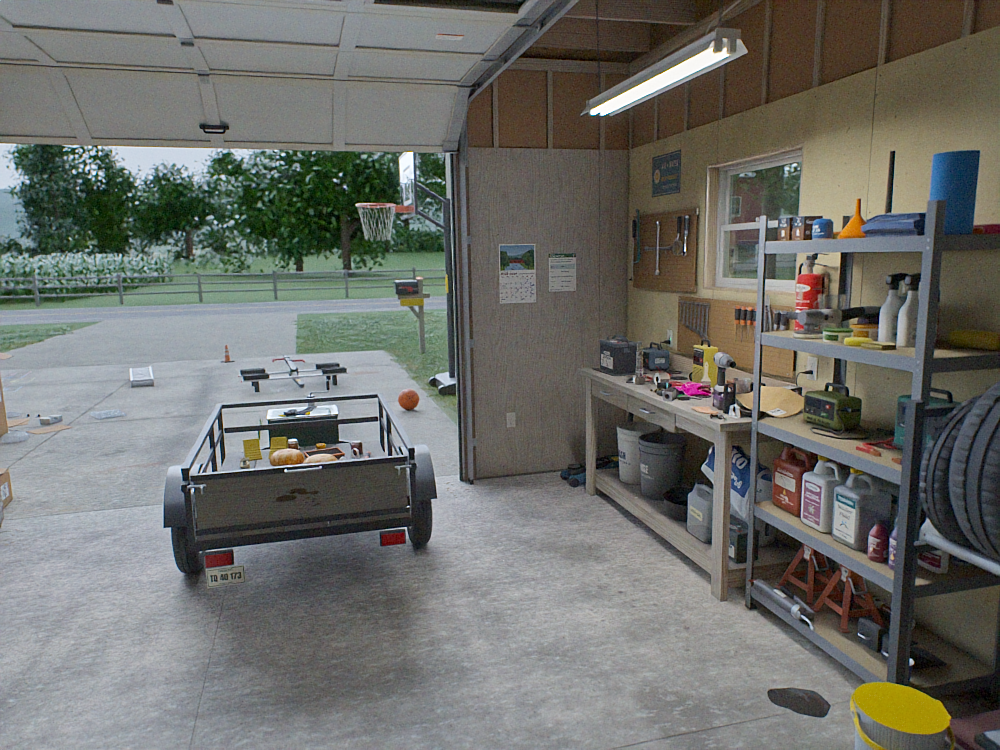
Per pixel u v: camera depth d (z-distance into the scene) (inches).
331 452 186.25
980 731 94.44
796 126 142.54
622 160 213.95
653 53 196.01
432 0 121.99
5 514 197.16
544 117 206.59
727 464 135.09
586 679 115.11
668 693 111.12
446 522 183.81
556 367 218.81
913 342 105.34
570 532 175.59
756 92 155.16
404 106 181.30
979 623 110.31
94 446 267.65
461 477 216.36
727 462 135.03
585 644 125.34
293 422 195.57
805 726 103.06
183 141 179.91
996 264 103.82
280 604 142.17
